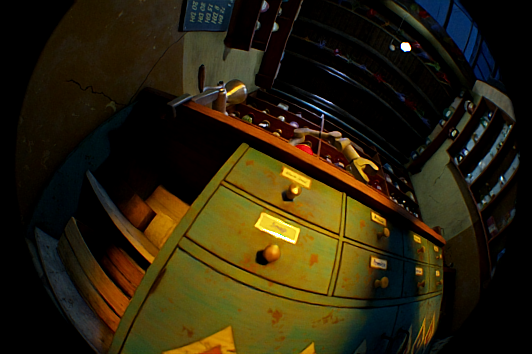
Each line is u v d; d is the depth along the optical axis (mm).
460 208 483
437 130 967
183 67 544
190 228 218
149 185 668
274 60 1267
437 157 1022
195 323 115
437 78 689
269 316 153
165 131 517
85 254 130
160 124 500
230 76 989
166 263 170
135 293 106
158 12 218
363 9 705
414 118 1276
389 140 1688
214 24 493
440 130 910
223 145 435
